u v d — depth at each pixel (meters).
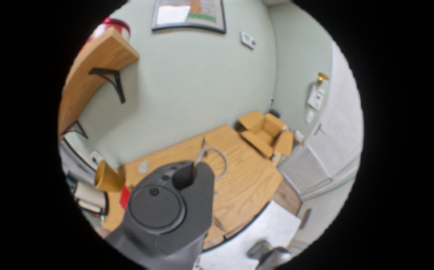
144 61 0.094
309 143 0.319
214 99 0.332
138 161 0.247
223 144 0.344
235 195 0.170
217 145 0.341
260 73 0.363
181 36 0.091
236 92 0.370
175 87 0.220
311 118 0.238
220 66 0.242
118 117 0.126
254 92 0.446
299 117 0.404
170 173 0.059
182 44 0.120
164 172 0.058
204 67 0.221
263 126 0.535
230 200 0.158
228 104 0.392
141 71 0.112
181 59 0.163
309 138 0.292
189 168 0.092
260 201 0.128
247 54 0.234
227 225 0.082
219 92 0.322
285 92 0.477
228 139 0.365
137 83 0.127
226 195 0.175
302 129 0.389
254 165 0.247
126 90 0.110
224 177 0.227
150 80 0.153
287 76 0.346
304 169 0.322
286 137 0.299
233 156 0.292
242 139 0.360
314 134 0.237
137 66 0.089
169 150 0.321
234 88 0.348
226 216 0.112
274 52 0.255
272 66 0.369
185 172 0.084
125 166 0.195
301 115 0.370
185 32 0.081
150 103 0.199
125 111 0.142
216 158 0.290
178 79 0.207
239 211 0.120
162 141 0.310
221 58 0.217
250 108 0.525
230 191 0.184
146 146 0.269
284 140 0.288
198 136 0.389
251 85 0.392
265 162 0.246
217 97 0.334
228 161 0.276
